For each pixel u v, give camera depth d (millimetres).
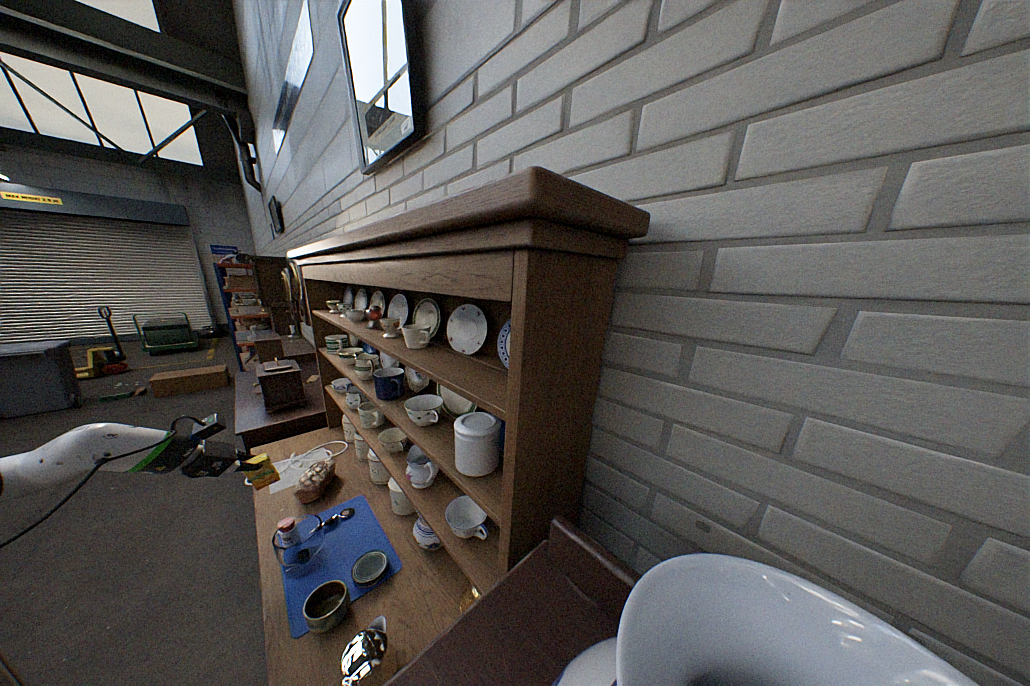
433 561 771
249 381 1814
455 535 585
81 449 523
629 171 366
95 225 5027
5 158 4388
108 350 3836
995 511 217
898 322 235
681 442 377
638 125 352
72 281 5016
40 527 1577
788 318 281
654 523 428
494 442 477
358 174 1054
